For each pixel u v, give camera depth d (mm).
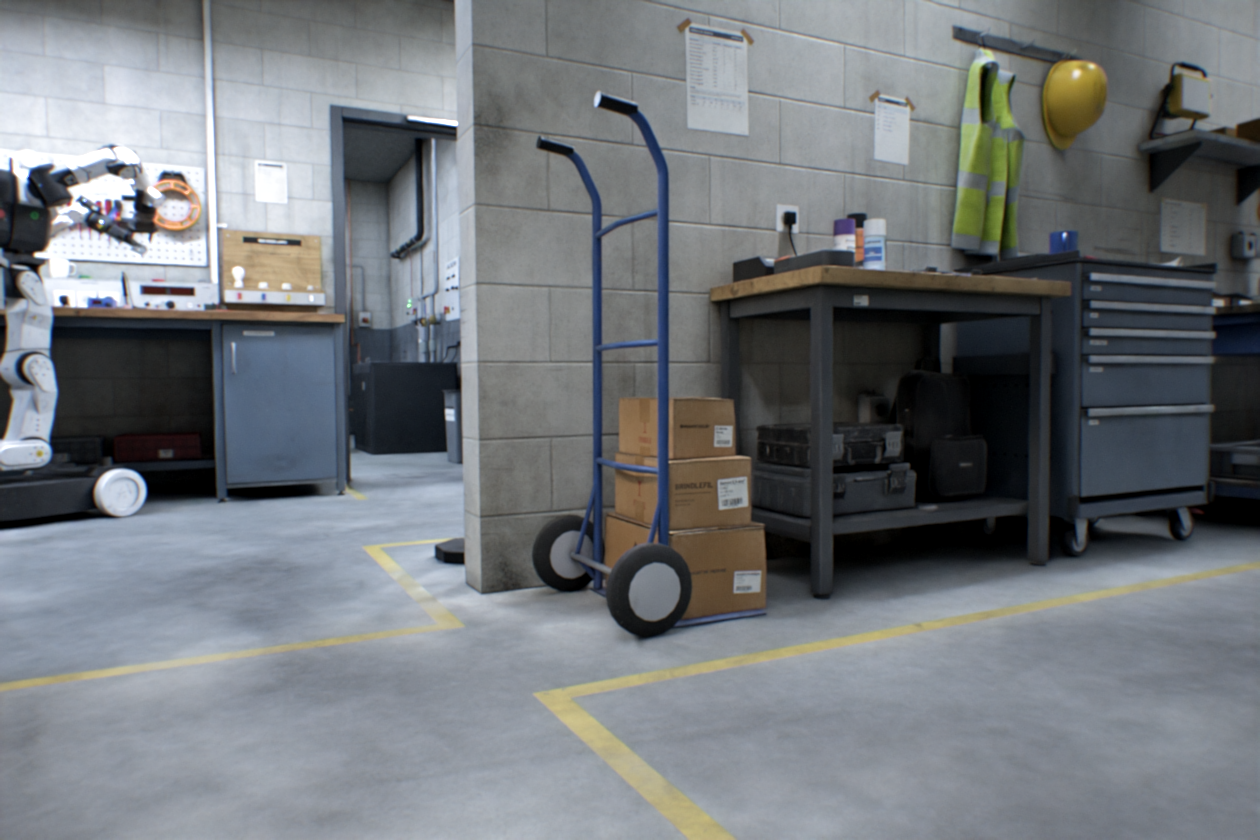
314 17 4760
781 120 2561
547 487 2262
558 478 2275
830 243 2659
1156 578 2297
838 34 2647
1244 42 3614
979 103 2878
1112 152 3252
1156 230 3388
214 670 1623
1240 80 3610
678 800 1098
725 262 2489
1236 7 3580
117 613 2043
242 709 1425
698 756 1228
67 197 3372
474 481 2217
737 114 2489
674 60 2392
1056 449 2542
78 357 4314
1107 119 3232
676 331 2423
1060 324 2519
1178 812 1056
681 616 1832
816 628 1861
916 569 2436
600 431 2176
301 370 4112
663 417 1858
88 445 4081
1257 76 3665
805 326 2626
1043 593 2147
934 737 1285
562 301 2264
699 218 2444
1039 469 2448
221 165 4576
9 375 3447
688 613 1915
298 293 4629
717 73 2455
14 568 2572
